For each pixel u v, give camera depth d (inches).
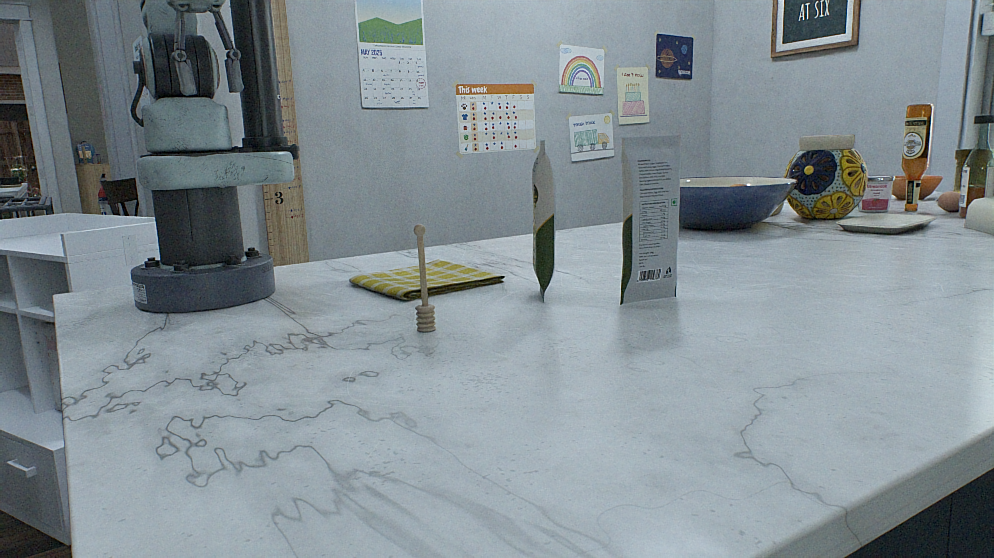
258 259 35.66
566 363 23.17
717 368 22.16
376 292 35.33
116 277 80.46
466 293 34.33
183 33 28.61
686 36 145.00
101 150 334.82
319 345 26.33
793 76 134.88
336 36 104.85
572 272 38.65
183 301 32.32
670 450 16.57
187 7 28.53
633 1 135.79
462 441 17.47
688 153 150.36
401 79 111.42
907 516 15.33
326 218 107.97
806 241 46.22
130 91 120.57
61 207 295.99
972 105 111.10
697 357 23.31
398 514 14.17
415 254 46.85
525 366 23.02
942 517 18.61
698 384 20.82
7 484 84.31
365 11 106.72
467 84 118.22
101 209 173.31
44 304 86.66
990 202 46.85
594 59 132.49
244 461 16.84
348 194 109.38
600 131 135.84
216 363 24.61
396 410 19.65
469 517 13.95
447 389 21.16
